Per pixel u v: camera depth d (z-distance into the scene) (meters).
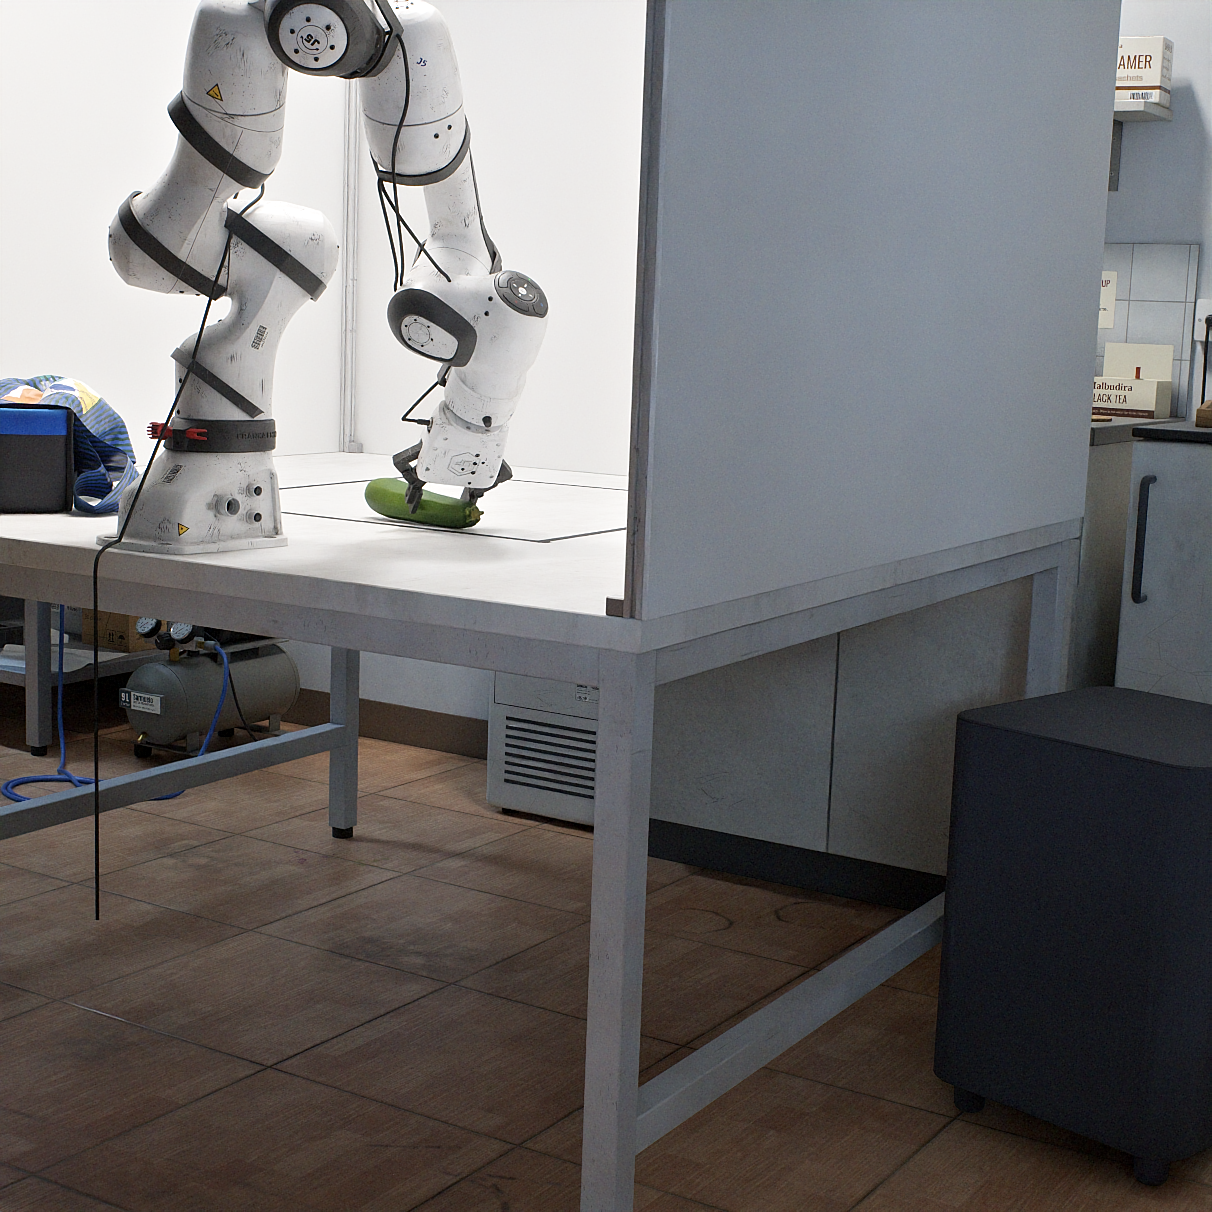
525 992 2.857
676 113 1.712
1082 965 2.286
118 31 2.986
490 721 3.825
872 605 2.257
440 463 2.355
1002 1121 2.456
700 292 1.786
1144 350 3.370
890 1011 2.832
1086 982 2.284
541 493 2.919
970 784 2.387
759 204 1.867
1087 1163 2.341
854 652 3.238
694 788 3.436
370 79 2.024
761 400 1.917
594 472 3.303
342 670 3.579
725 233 1.814
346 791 3.614
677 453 1.782
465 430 2.311
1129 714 2.449
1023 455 2.605
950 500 2.391
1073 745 2.272
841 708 3.262
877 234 2.113
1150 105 3.230
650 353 1.734
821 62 1.948
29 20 2.835
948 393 2.345
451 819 3.794
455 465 2.361
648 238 1.726
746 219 1.847
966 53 2.275
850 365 2.090
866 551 2.184
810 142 1.947
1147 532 2.908
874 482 2.181
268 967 2.922
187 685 4.086
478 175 3.357
